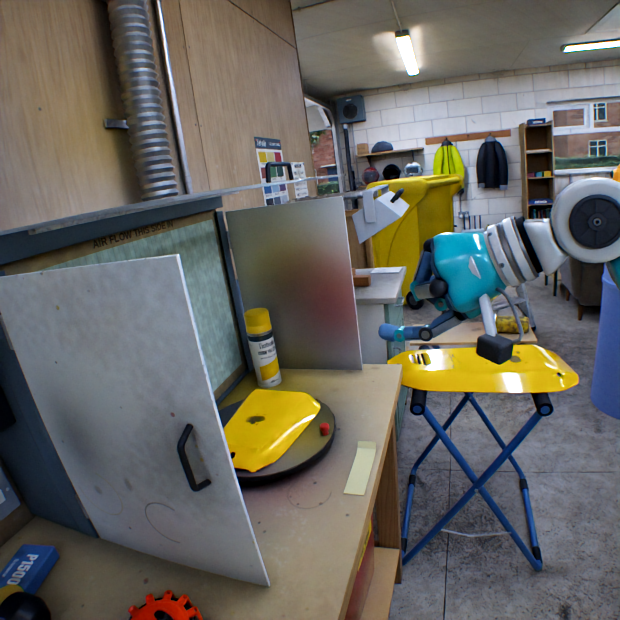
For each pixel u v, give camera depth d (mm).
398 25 2765
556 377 1041
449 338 1467
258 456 695
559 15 2716
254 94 1656
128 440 464
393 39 3152
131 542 559
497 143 4811
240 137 1533
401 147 5307
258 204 1674
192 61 1219
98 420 471
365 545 1023
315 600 465
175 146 1146
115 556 559
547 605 1109
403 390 2123
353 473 694
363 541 575
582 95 4387
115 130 915
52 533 610
